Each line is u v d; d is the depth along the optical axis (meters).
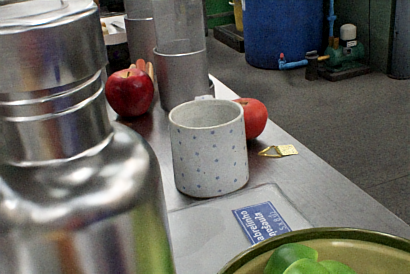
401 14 2.839
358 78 3.070
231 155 0.534
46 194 0.179
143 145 0.211
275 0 3.139
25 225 0.179
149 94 0.760
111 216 0.185
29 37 0.162
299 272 0.299
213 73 3.424
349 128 2.452
